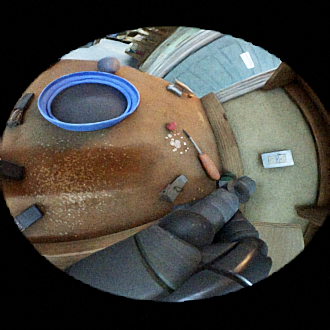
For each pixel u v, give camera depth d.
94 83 0.114
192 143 0.275
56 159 0.085
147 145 0.184
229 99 0.327
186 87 0.251
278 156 0.210
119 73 0.153
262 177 0.287
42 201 0.060
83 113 0.108
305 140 0.138
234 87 0.278
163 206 0.181
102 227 0.105
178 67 0.653
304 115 0.109
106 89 0.132
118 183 0.140
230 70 0.609
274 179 0.248
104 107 0.131
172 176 0.209
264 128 0.258
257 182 0.302
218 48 0.291
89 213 0.101
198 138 0.302
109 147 0.139
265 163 0.248
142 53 0.836
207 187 0.287
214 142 0.377
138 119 0.179
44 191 0.066
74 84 0.084
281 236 0.058
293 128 0.166
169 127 0.206
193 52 0.415
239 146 0.354
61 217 0.072
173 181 0.208
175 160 0.222
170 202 0.194
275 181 0.244
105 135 0.137
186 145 0.256
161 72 0.745
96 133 0.127
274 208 0.231
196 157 0.274
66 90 0.079
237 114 0.329
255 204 0.300
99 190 0.120
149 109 0.200
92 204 0.108
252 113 0.277
